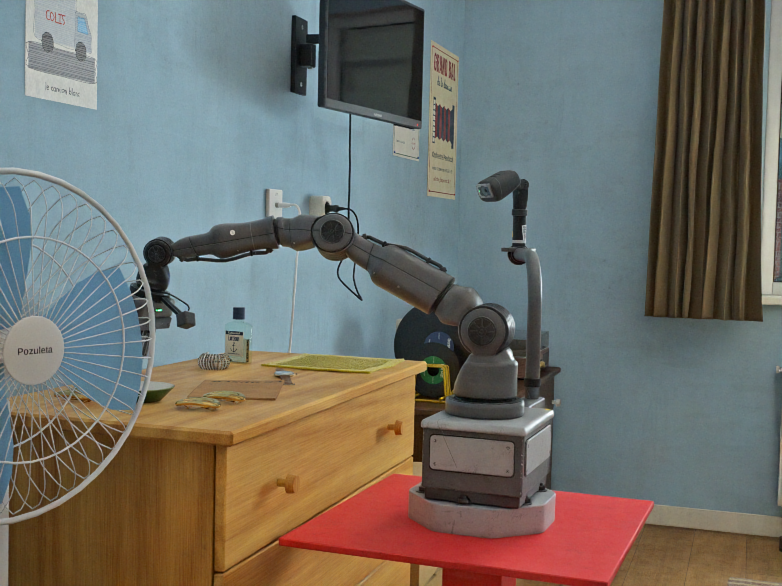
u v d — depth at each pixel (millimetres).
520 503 1683
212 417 1640
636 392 4342
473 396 1743
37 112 1861
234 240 1830
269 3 2717
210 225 2469
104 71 2046
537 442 1746
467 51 4499
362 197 3416
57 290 1935
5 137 1785
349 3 2652
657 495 4333
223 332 2552
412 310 3465
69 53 1939
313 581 1892
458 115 4467
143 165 2190
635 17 4279
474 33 4486
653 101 4272
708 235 4093
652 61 4266
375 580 2214
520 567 1537
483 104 4487
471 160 4513
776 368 4109
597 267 4369
